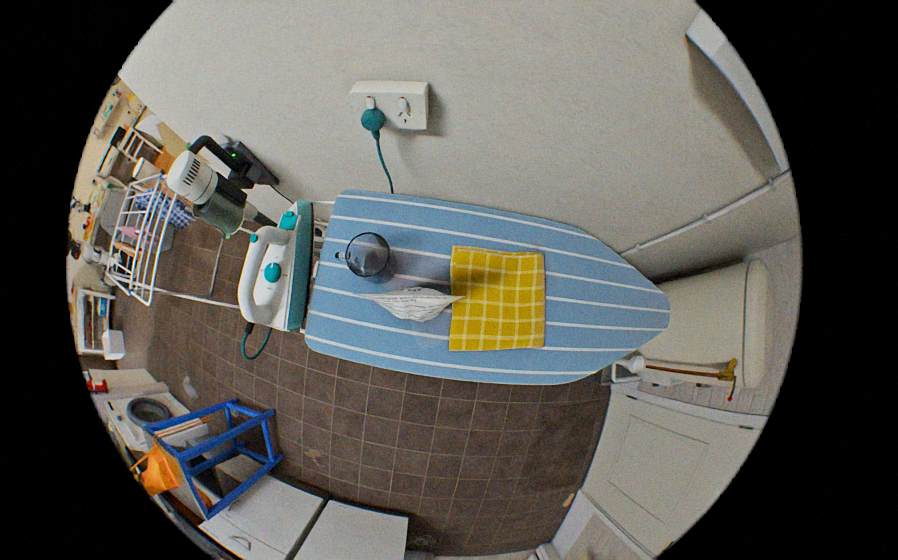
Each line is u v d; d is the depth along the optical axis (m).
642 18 0.088
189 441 0.726
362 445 1.090
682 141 0.216
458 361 0.404
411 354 0.406
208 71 0.194
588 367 0.400
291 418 1.102
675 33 0.075
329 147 0.457
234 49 0.174
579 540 0.634
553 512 0.943
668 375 0.516
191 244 1.329
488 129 0.358
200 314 1.212
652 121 0.219
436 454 1.089
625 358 0.732
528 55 0.206
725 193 0.242
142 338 1.096
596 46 0.157
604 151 0.326
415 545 0.880
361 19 0.178
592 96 0.232
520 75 0.239
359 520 0.779
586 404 1.148
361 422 1.124
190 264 1.292
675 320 0.491
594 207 0.513
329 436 1.092
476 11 0.162
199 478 0.659
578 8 0.120
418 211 0.465
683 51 0.089
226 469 0.732
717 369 0.289
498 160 0.436
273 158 0.500
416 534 0.915
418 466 1.067
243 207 0.518
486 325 0.414
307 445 1.065
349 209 0.464
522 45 0.194
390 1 0.155
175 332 1.159
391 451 1.087
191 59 0.149
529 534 0.891
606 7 0.102
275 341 1.208
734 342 0.240
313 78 0.270
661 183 0.335
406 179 0.565
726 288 0.314
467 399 1.170
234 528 0.317
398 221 0.460
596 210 0.523
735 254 0.419
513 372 0.400
